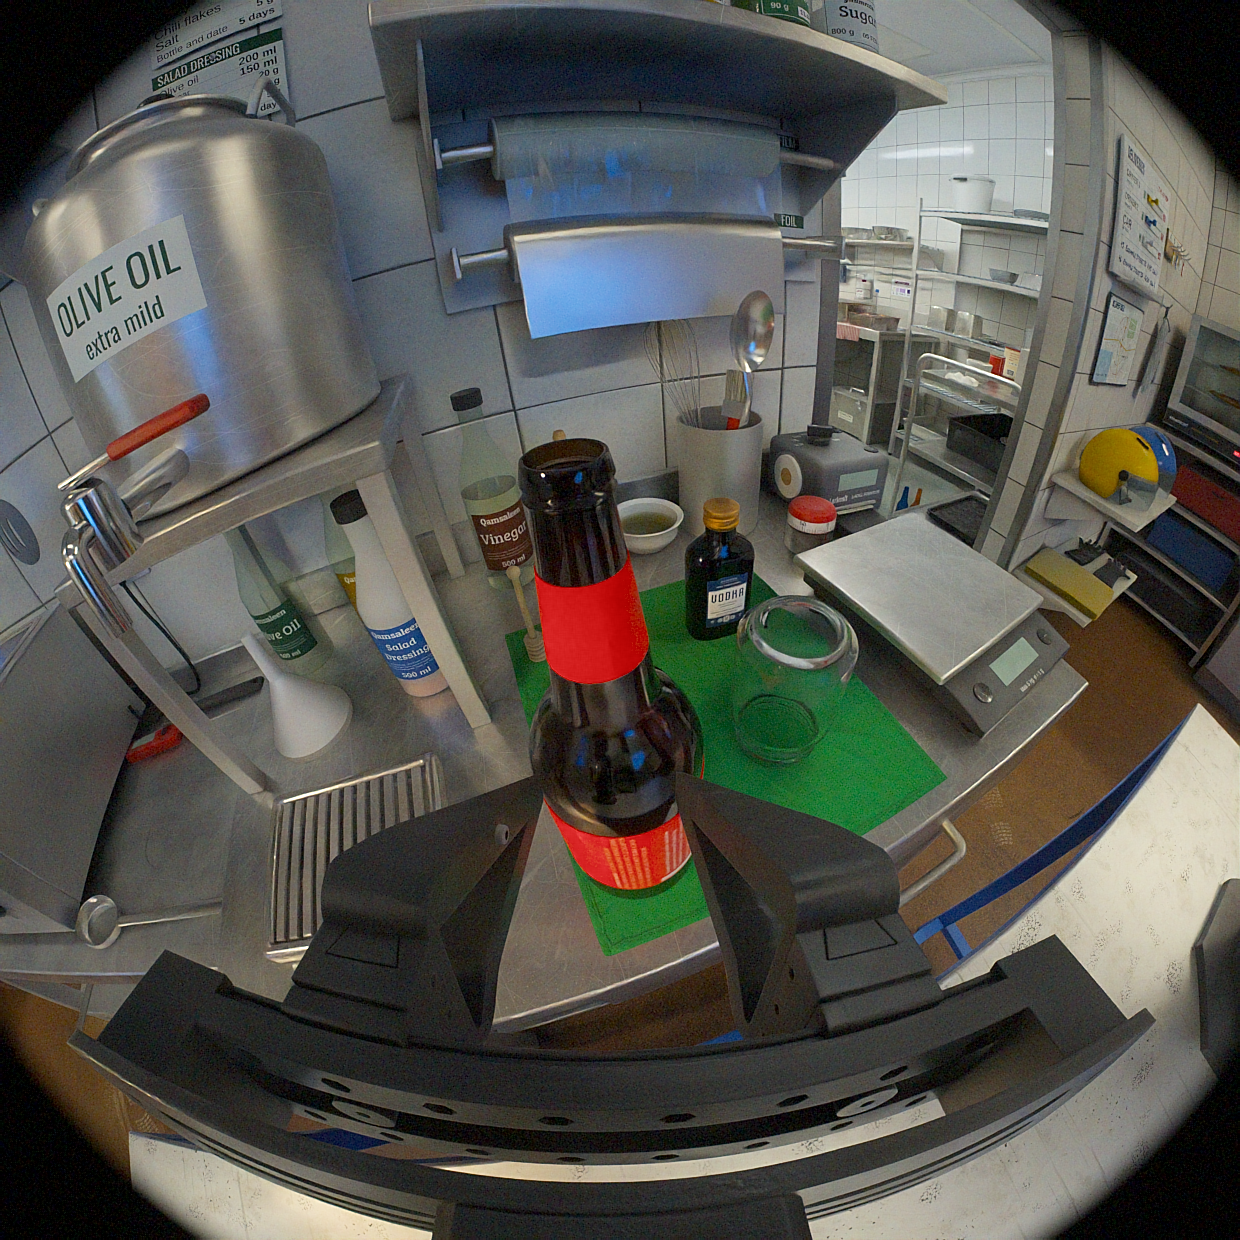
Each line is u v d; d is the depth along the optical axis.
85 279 0.108
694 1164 0.147
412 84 0.212
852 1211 0.108
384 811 0.338
